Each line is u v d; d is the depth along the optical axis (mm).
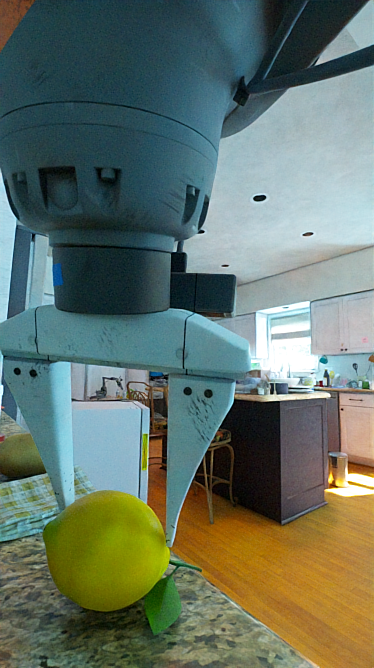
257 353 5310
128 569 160
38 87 100
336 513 2319
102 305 136
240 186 2723
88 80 98
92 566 154
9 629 156
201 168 128
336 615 1300
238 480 2506
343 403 3748
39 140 105
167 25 99
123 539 164
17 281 1458
